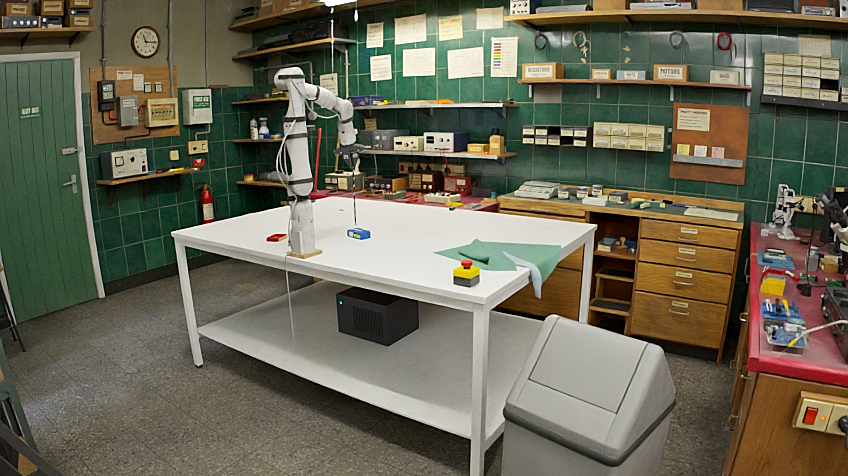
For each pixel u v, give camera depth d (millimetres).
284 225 2733
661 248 2841
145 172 3894
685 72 2796
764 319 1441
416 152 3733
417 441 2224
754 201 2889
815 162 2628
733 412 2221
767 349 1251
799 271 1919
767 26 2589
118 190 3961
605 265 3511
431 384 2268
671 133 3080
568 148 3474
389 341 2644
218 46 4571
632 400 1159
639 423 1177
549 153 3557
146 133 4089
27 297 3337
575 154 3457
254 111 5091
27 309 3343
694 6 2776
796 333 1262
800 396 1142
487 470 2022
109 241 3951
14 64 2954
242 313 3067
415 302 2803
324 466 2036
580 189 3209
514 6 3164
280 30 4655
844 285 1704
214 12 4443
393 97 4140
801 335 1150
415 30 3882
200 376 2738
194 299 3951
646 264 2910
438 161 4054
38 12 2937
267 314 3058
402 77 4049
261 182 4889
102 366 2764
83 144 3597
